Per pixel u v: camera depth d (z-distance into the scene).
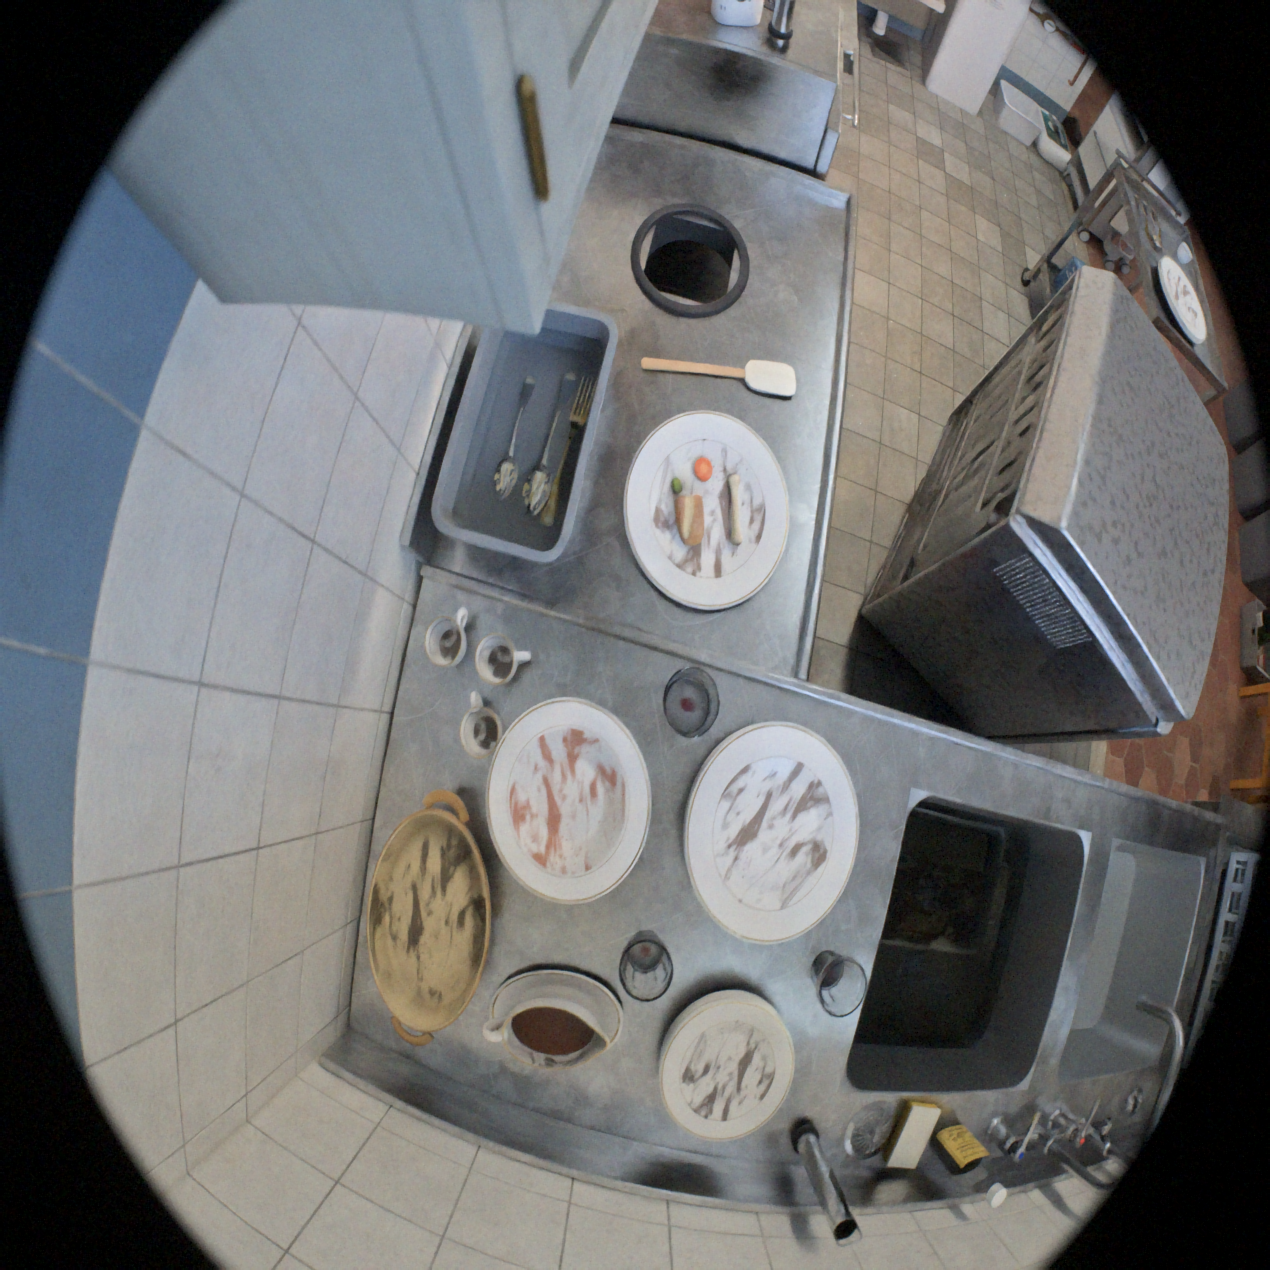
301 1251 0.378
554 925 0.864
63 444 0.227
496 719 0.844
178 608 0.390
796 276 0.985
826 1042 0.837
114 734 0.321
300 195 0.242
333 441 0.598
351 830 0.825
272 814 0.591
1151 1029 0.857
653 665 0.907
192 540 0.395
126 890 0.336
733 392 0.957
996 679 1.371
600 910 0.867
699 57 0.821
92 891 0.290
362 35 0.149
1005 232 2.001
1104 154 1.631
